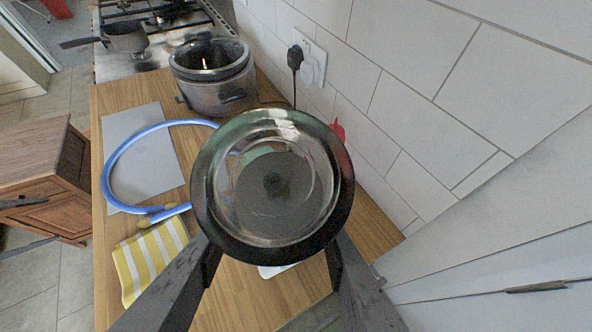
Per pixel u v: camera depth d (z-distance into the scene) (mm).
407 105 335
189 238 471
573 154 206
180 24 1127
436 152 324
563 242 241
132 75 850
